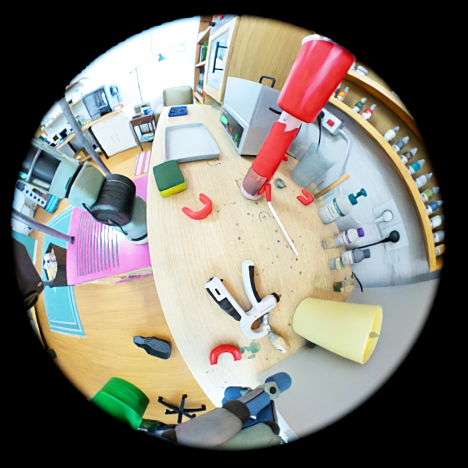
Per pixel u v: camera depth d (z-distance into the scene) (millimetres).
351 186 255
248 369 145
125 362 468
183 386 513
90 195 149
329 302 155
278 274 229
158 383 462
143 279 856
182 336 156
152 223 214
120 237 392
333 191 333
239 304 196
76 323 401
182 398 389
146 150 1368
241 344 167
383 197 153
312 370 96
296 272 238
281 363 152
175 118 389
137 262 380
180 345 148
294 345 176
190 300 183
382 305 105
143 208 352
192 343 154
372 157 145
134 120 838
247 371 143
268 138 144
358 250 220
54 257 285
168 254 202
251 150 307
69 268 255
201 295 190
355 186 241
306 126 317
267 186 223
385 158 105
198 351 149
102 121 613
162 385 461
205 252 217
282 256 244
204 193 260
